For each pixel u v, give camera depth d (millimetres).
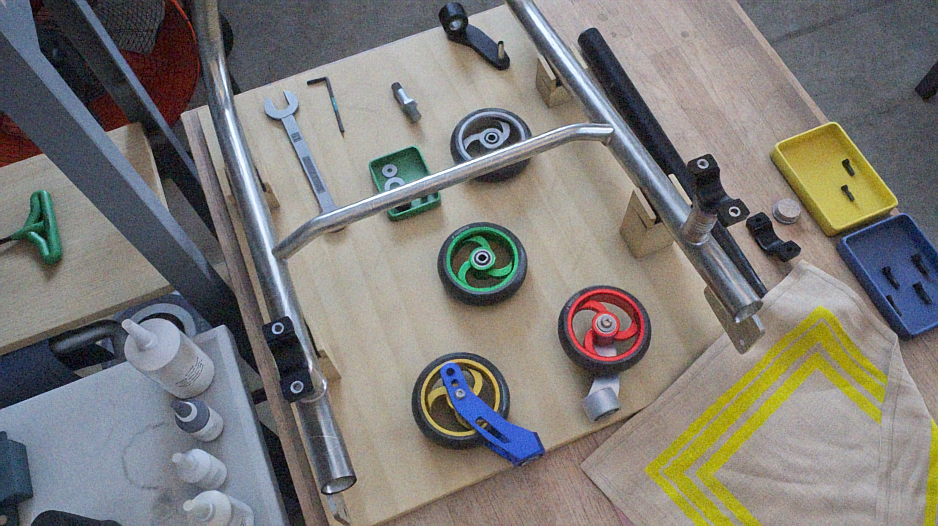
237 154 834
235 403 798
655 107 950
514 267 809
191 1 823
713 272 698
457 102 939
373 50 1001
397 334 808
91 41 818
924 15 2167
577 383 780
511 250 821
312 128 927
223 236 885
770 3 2200
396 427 765
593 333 772
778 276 846
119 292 836
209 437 767
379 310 821
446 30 964
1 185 900
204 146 941
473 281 833
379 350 801
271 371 812
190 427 731
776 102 949
